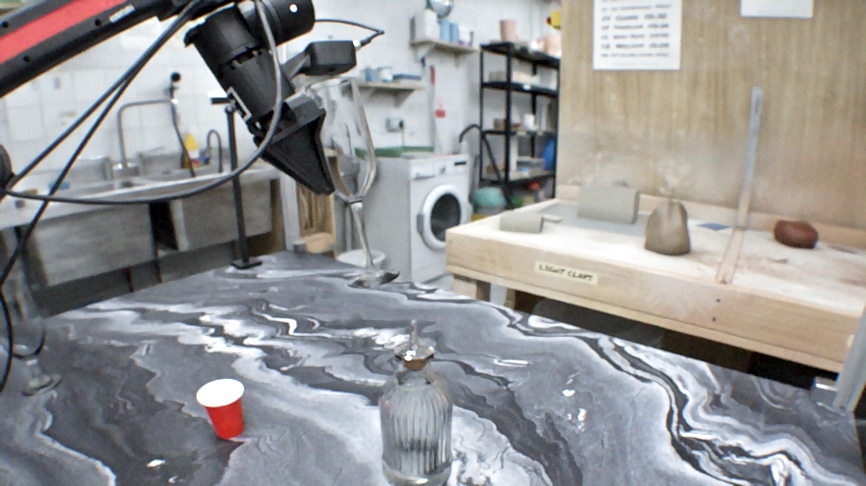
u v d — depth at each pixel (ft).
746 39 3.514
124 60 5.787
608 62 4.496
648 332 3.569
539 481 1.317
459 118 12.495
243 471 1.348
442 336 2.315
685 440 1.441
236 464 1.378
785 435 1.386
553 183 14.927
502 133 12.031
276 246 7.404
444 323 2.464
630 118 4.552
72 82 5.277
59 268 4.340
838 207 3.378
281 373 1.956
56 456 1.301
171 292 2.917
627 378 1.869
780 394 1.638
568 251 3.070
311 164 1.313
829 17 2.948
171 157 6.764
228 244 8.045
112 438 1.439
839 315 1.949
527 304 5.563
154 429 1.517
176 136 6.765
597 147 4.905
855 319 1.891
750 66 3.574
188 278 3.200
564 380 1.883
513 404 1.731
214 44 1.110
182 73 6.542
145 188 4.776
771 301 2.198
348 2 8.685
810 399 1.574
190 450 1.425
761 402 1.602
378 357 2.109
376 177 9.259
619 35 4.316
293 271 3.339
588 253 3.039
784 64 3.358
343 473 1.367
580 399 1.741
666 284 2.613
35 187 5.216
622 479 1.293
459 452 1.468
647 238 3.078
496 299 8.872
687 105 4.106
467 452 1.467
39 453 1.300
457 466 1.401
